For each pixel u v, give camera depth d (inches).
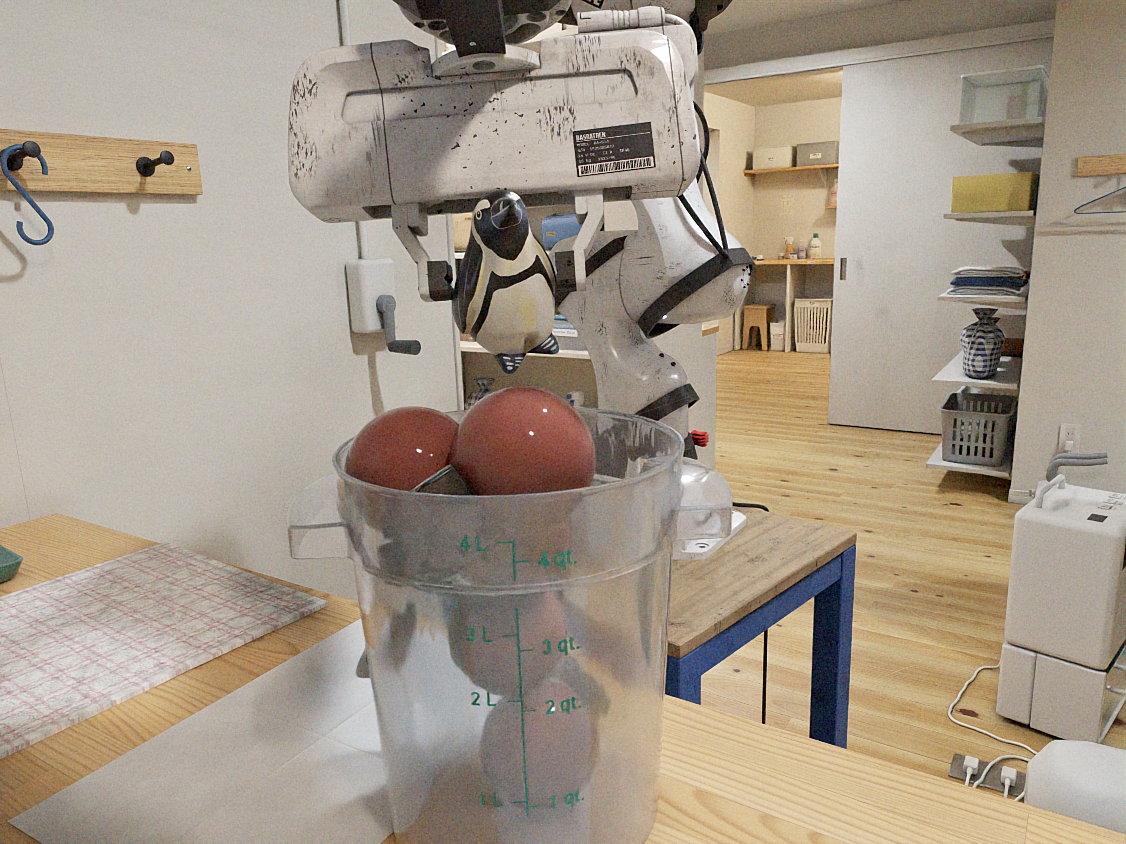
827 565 39.69
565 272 15.84
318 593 31.13
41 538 38.05
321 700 23.86
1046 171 125.40
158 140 45.21
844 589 41.34
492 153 15.57
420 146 15.64
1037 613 73.80
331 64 15.41
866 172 178.28
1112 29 117.82
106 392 44.09
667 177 15.49
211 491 49.97
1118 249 122.58
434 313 65.34
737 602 34.24
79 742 22.32
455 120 15.63
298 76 15.52
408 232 15.93
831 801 19.08
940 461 145.35
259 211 50.98
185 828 18.86
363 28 56.60
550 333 16.54
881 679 85.65
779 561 38.26
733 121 296.07
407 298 62.62
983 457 141.75
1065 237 125.80
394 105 15.78
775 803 19.07
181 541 48.61
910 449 170.91
